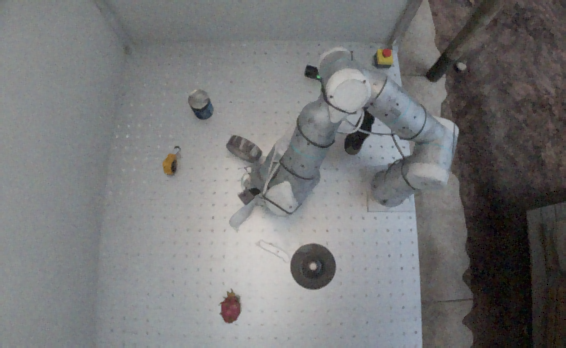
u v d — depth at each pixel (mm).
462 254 2017
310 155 814
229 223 1234
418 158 890
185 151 1325
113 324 1168
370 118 1061
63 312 967
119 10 1209
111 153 1322
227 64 1417
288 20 1315
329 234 1253
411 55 2345
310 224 1261
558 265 1766
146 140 1335
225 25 1342
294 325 1177
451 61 2011
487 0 1484
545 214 1876
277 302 1195
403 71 2312
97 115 1211
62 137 990
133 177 1299
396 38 1367
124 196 1281
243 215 1256
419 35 2390
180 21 1305
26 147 817
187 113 1363
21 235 794
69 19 967
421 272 1992
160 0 1175
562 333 1538
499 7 1470
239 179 1300
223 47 1437
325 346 1159
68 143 1025
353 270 1226
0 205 716
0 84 692
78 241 1085
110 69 1294
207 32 1384
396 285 1210
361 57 1430
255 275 1217
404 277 1216
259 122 1355
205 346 1157
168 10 1234
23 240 802
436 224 2061
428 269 1995
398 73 1414
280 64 1418
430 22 2423
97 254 1214
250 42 1444
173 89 1389
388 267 1225
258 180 1076
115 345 1150
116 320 1172
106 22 1223
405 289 1206
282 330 1172
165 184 1293
